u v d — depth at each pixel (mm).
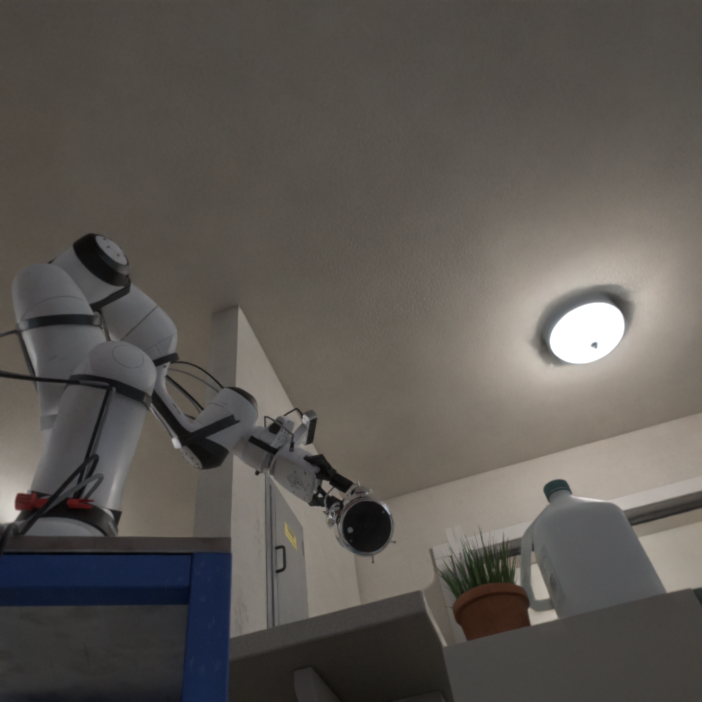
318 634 926
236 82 1878
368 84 1921
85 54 1787
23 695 698
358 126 2002
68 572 520
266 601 1721
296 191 2124
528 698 765
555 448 3170
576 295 2542
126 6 1721
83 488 707
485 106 2003
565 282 2493
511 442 3103
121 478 810
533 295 2519
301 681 964
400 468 3146
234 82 1878
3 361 2460
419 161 2100
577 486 3022
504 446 3118
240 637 961
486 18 1835
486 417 2964
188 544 556
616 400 2982
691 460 2940
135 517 3182
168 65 1828
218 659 484
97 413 808
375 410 2856
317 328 2514
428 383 2779
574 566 891
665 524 3750
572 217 2303
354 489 1256
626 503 2866
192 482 3051
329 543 2672
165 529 3273
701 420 3075
